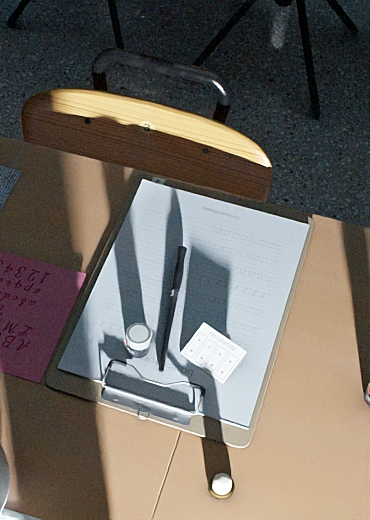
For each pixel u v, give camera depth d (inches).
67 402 35.27
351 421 34.60
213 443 34.17
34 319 37.46
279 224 39.94
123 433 34.47
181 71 42.74
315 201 79.22
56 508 32.78
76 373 35.74
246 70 89.13
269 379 35.71
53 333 37.05
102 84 45.39
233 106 86.21
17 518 32.51
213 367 35.61
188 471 33.53
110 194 41.39
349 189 79.97
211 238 39.54
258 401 35.01
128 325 37.01
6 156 42.87
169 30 92.82
